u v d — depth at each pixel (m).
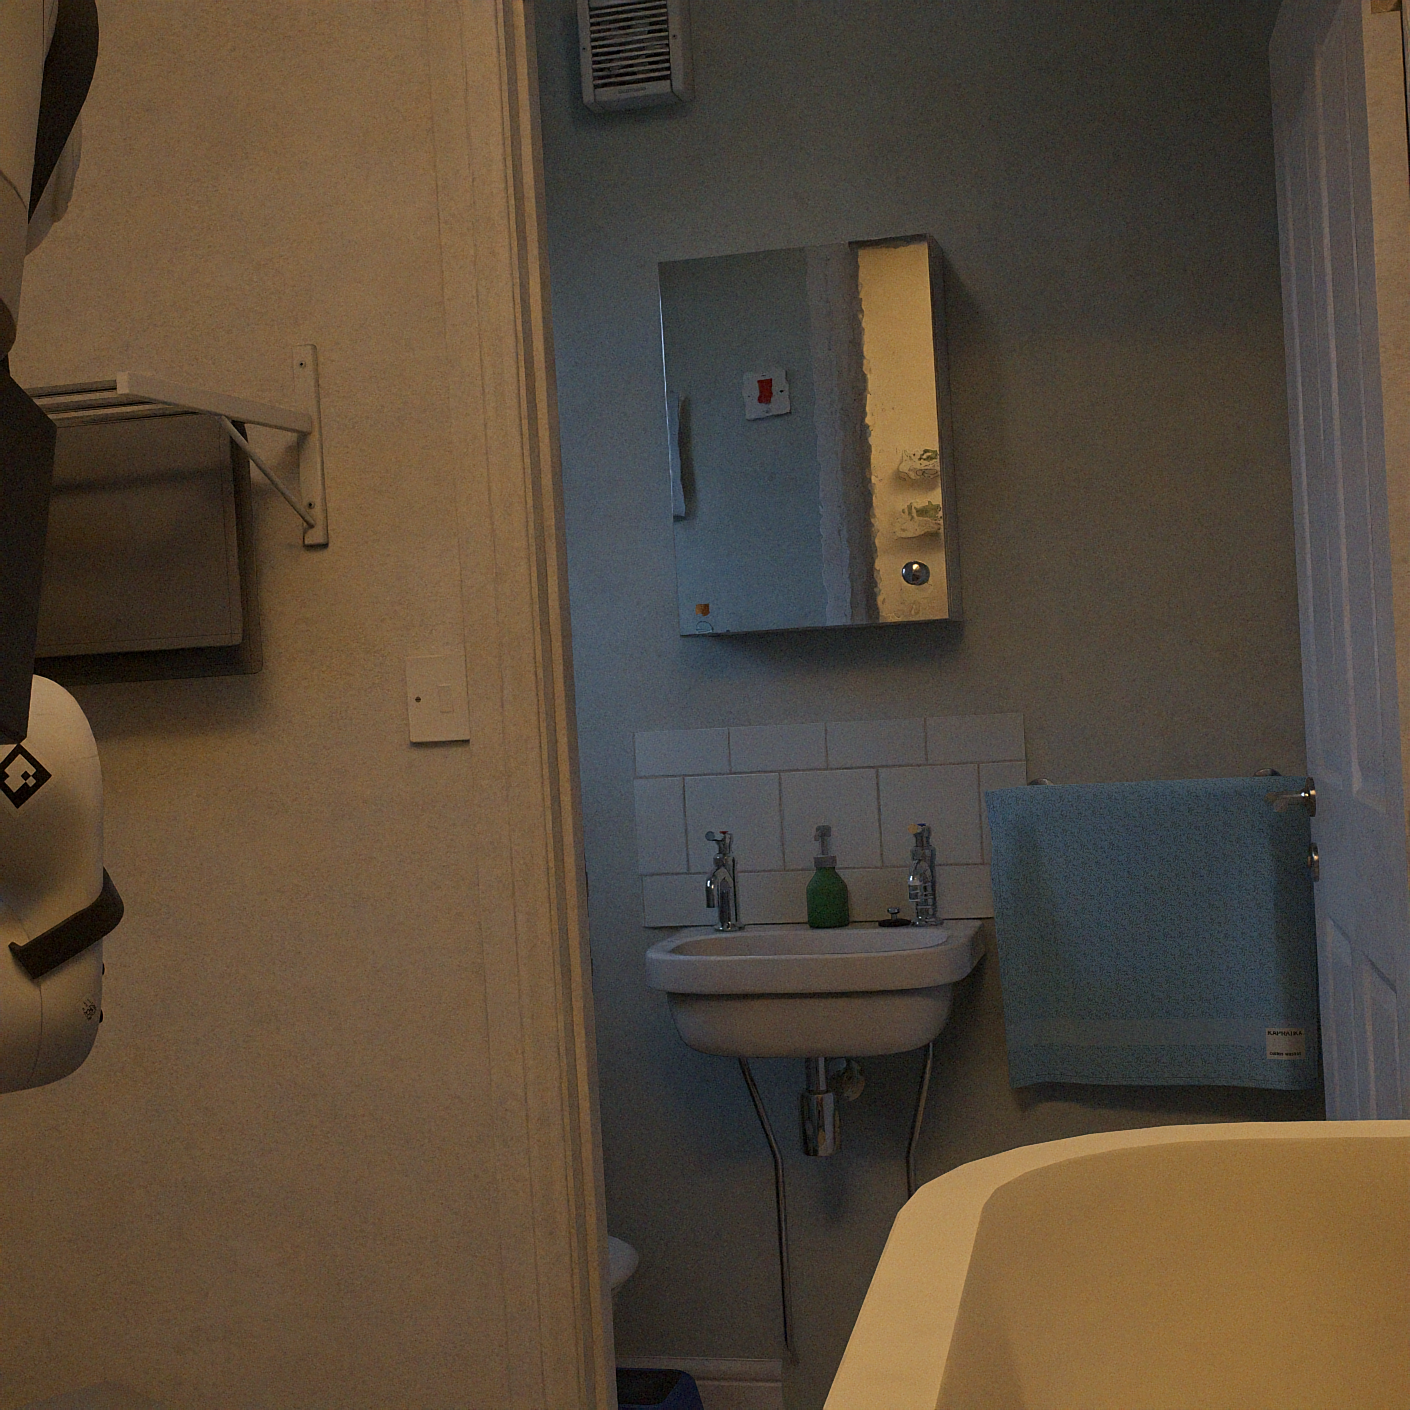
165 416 1.933
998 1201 0.449
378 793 2.090
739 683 3.175
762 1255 3.195
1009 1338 0.426
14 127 0.462
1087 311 3.030
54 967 0.974
